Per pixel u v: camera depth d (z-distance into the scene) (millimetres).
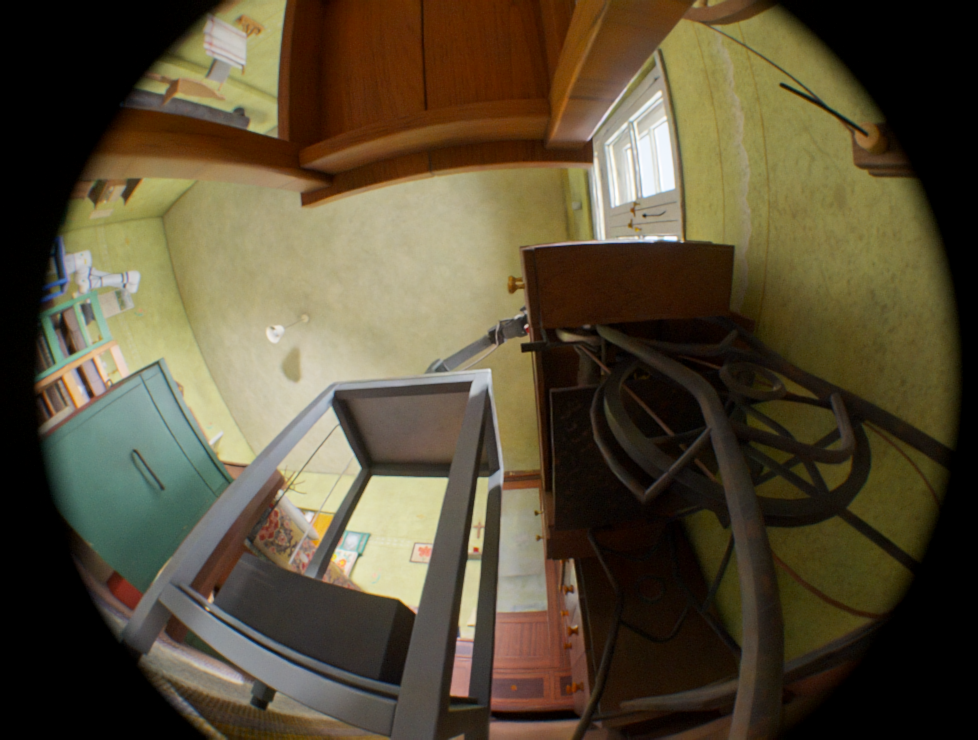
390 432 739
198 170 82
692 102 374
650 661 396
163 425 386
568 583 860
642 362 380
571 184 1680
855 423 134
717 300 356
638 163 810
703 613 355
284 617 197
